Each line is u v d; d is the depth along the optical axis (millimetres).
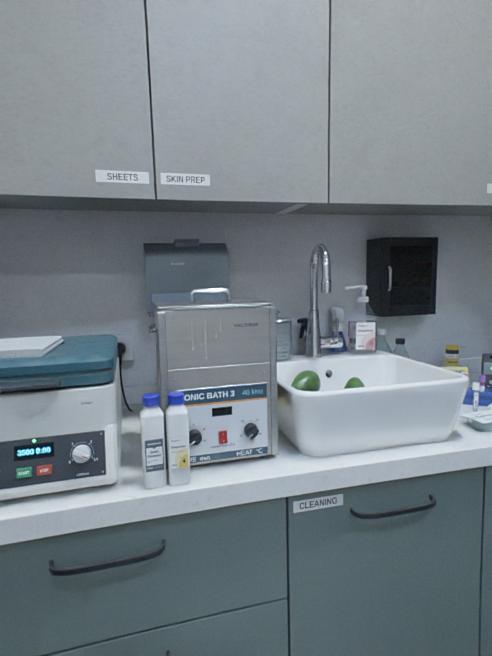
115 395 827
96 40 900
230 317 854
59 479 773
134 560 768
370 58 1056
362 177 1087
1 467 754
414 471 922
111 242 1286
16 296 1238
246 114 995
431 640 1011
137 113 935
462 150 1151
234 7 962
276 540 878
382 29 1055
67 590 781
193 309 834
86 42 896
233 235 1378
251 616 883
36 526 734
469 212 1507
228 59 971
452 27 1102
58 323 1275
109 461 798
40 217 1230
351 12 1031
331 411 889
